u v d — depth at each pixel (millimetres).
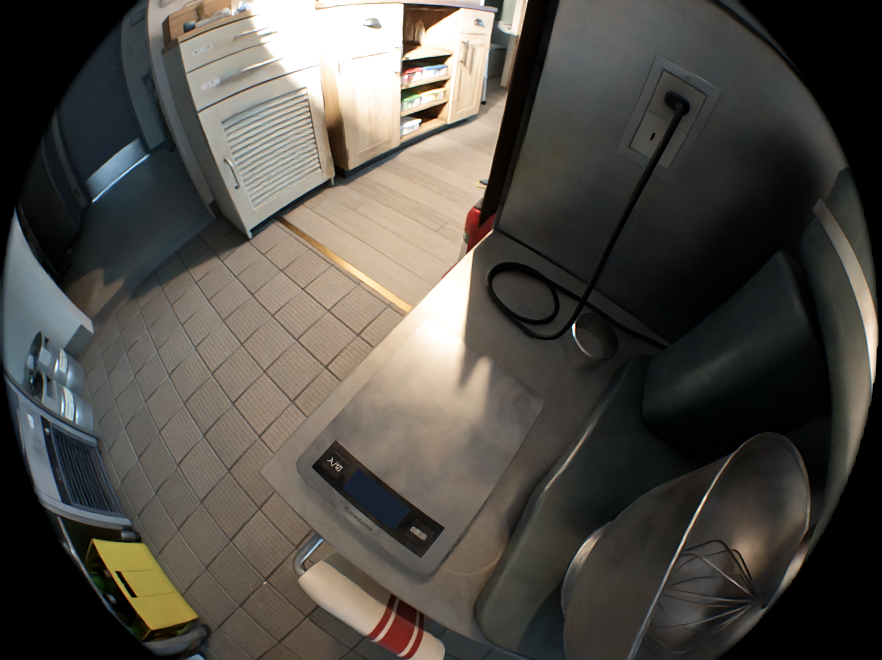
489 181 344
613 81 199
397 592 193
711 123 161
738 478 128
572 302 377
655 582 69
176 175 1468
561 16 175
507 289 378
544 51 215
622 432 251
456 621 180
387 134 1358
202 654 273
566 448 264
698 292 284
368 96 1095
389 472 234
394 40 950
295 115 933
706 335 199
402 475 234
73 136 757
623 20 143
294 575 542
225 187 891
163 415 705
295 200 1264
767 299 130
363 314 981
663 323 349
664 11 108
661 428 235
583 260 378
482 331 342
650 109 191
